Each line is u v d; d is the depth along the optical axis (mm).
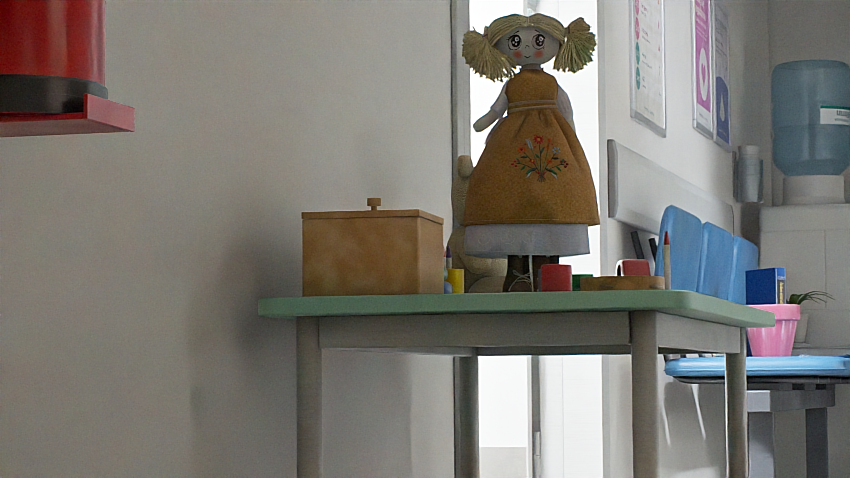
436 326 2610
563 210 2908
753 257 6337
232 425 2654
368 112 3221
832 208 6968
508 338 2584
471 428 3369
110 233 2325
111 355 2319
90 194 2279
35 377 2144
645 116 5408
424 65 3519
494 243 2909
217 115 2634
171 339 2478
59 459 2191
